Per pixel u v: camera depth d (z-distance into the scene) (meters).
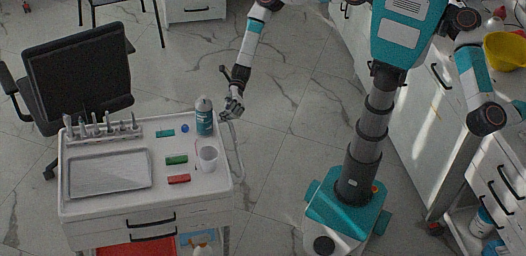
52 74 2.285
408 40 1.965
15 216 2.783
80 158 1.968
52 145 3.108
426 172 2.798
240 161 2.004
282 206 2.925
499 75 2.388
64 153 1.989
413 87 2.812
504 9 2.625
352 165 2.511
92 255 2.414
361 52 3.408
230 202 1.957
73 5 3.997
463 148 2.473
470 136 2.413
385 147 3.254
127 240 1.980
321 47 3.848
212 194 1.896
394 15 1.925
